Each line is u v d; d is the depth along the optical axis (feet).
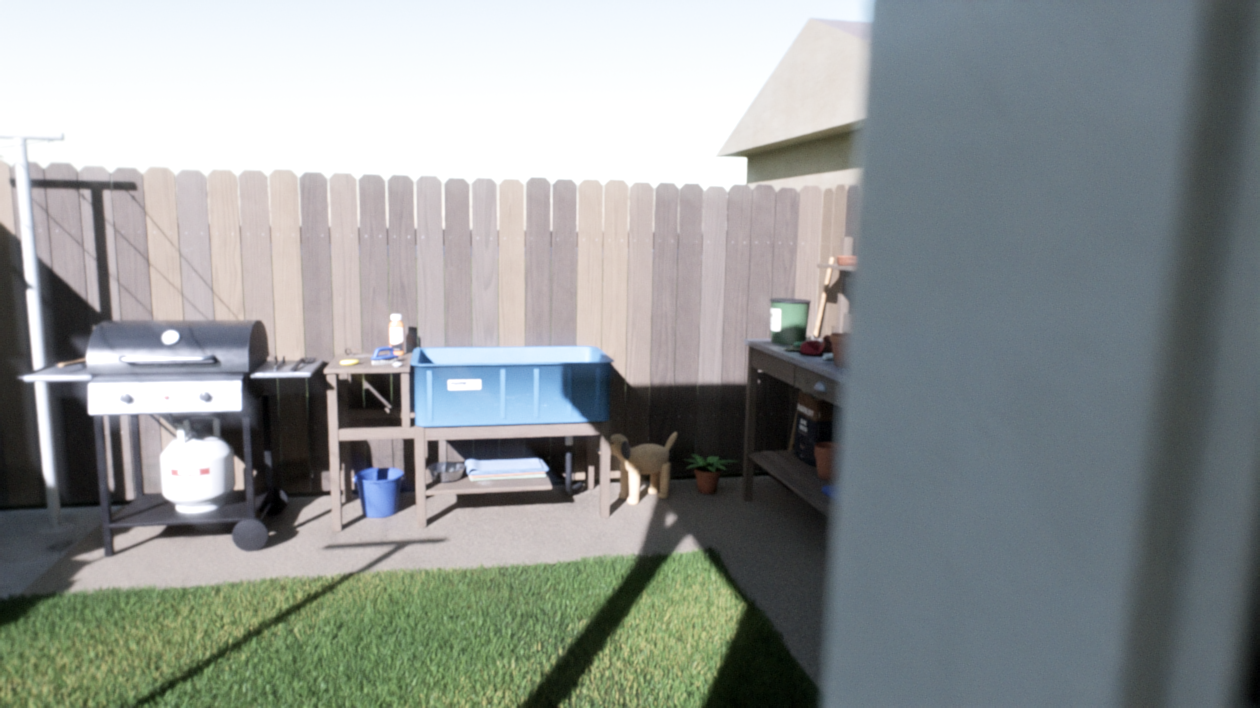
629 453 14.218
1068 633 0.540
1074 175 0.521
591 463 15.125
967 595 0.615
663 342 15.403
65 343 13.313
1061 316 0.534
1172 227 0.469
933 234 0.629
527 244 14.602
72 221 13.065
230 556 11.842
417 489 13.012
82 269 13.199
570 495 14.759
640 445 14.645
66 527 12.766
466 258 14.420
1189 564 0.503
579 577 11.254
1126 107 0.489
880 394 0.690
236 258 13.647
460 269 14.427
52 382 13.361
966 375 0.606
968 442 0.608
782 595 10.922
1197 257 0.476
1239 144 0.468
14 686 8.441
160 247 13.385
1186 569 0.505
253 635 9.491
